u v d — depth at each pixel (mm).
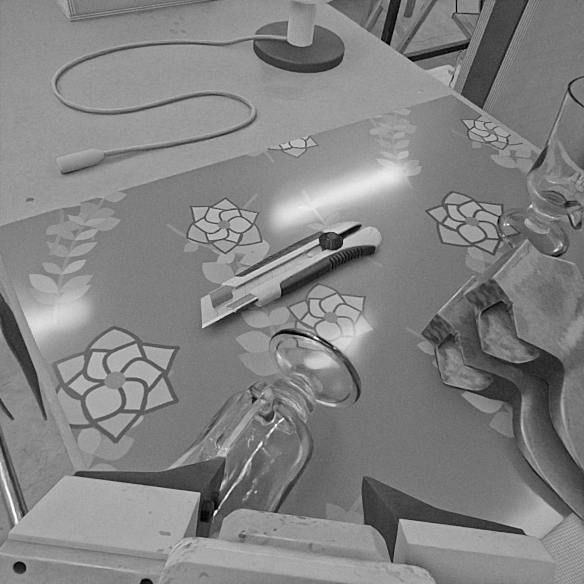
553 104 838
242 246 470
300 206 514
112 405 359
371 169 565
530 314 352
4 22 705
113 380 371
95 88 621
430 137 617
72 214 476
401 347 415
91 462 332
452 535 134
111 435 345
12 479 391
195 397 369
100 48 685
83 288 422
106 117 585
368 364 401
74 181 510
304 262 445
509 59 699
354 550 103
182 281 437
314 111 635
